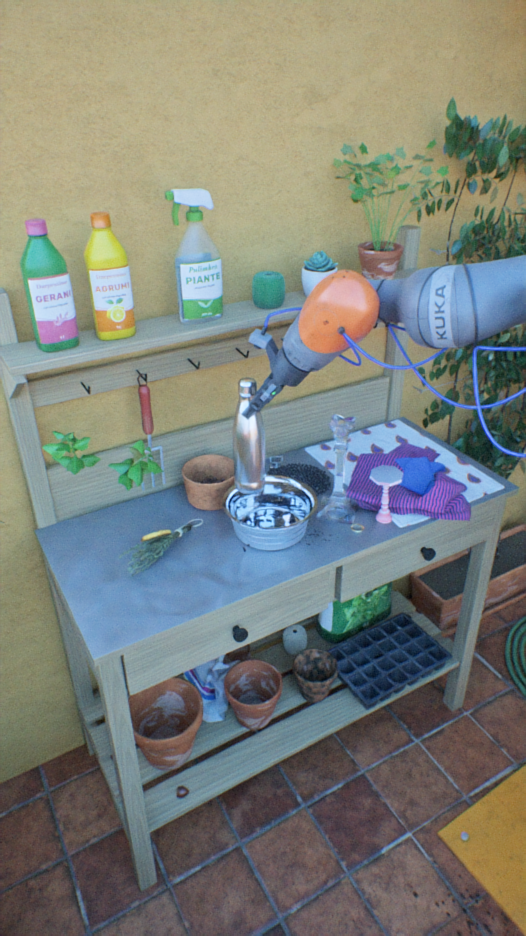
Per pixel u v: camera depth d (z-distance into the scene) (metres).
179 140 1.397
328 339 1.204
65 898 1.709
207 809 1.894
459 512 1.619
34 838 1.836
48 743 1.996
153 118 1.353
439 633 2.162
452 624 2.461
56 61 1.229
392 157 1.608
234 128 1.444
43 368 1.290
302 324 1.223
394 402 2.009
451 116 1.588
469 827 1.836
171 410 1.684
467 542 1.730
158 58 1.310
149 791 1.709
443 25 1.585
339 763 2.010
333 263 1.582
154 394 1.638
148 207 1.427
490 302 1.075
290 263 1.664
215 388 1.721
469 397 2.146
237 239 1.563
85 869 1.766
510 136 1.582
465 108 1.719
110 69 1.277
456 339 1.111
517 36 1.701
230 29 1.352
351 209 1.683
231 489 1.572
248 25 1.366
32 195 1.306
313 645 2.114
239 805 1.903
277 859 1.779
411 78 1.604
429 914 1.670
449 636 2.434
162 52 1.309
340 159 1.605
